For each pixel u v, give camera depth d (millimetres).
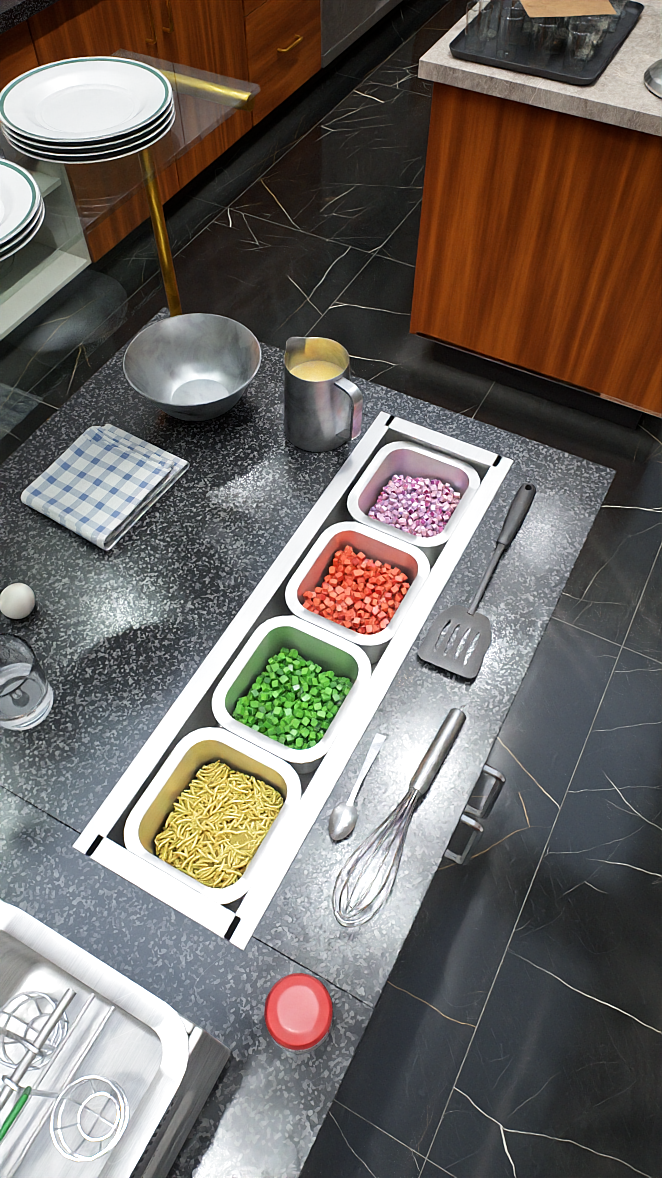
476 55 1859
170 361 1248
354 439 1198
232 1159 707
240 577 1058
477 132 1986
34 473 1162
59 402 2532
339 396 1114
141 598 1040
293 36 3286
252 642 1018
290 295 2833
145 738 931
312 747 938
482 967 1613
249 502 1130
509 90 1849
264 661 1055
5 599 986
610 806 1797
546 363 2396
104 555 1079
